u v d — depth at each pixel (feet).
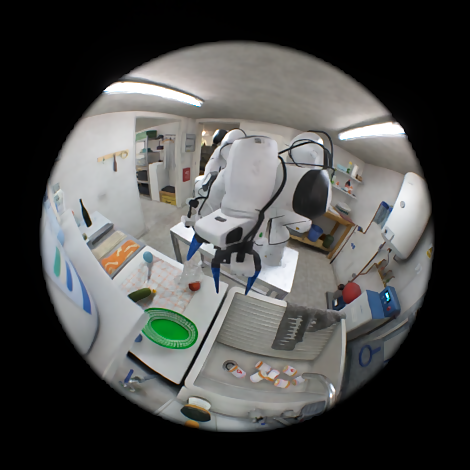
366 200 4.491
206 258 5.985
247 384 1.215
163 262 2.174
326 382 0.356
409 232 1.168
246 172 0.558
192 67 0.827
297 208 0.704
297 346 1.588
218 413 0.413
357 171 4.575
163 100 2.342
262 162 0.540
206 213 1.158
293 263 2.756
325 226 7.812
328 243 6.869
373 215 3.857
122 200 4.341
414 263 1.108
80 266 0.281
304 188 0.607
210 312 1.660
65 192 1.327
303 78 0.866
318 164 0.718
